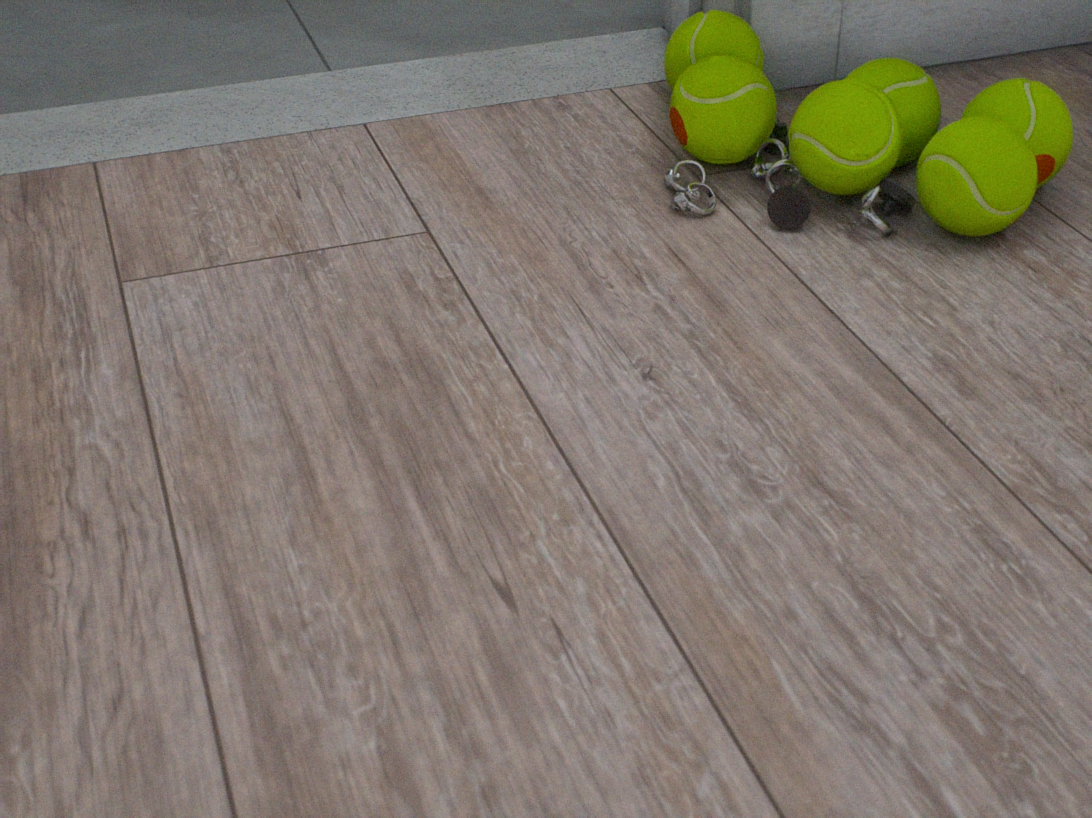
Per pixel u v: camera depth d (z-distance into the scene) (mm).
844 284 835
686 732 556
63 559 643
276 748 552
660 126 1020
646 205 920
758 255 865
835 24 1056
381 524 661
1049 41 1128
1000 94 896
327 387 754
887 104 885
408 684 578
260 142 1005
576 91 1071
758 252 868
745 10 1037
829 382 752
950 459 697
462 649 594
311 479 689
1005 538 648
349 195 936
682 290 832
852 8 1058
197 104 1045
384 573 633
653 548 645
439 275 849
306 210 919
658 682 578
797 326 798
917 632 600
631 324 802
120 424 728
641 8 1203
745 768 541
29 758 549
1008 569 631
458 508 670
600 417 729
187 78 1088
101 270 858
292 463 700
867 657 588
